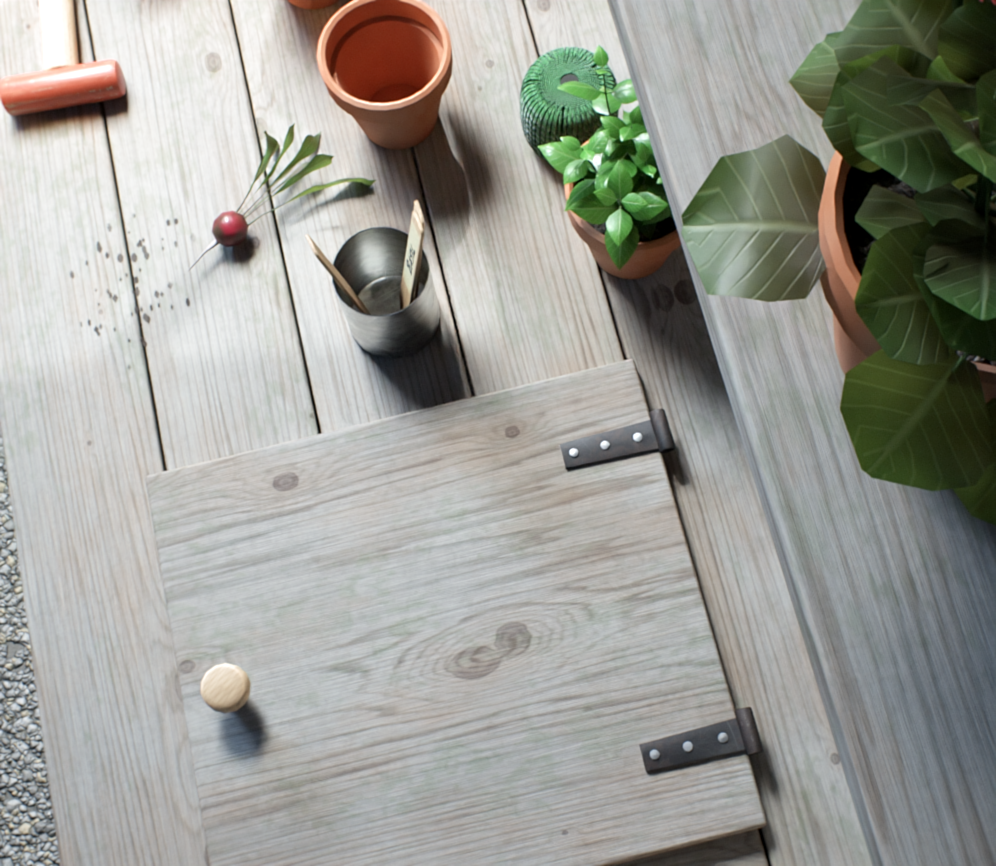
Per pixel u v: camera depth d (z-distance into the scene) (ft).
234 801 3.161
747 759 3.142
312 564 3.317
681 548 3.291
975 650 1.747
